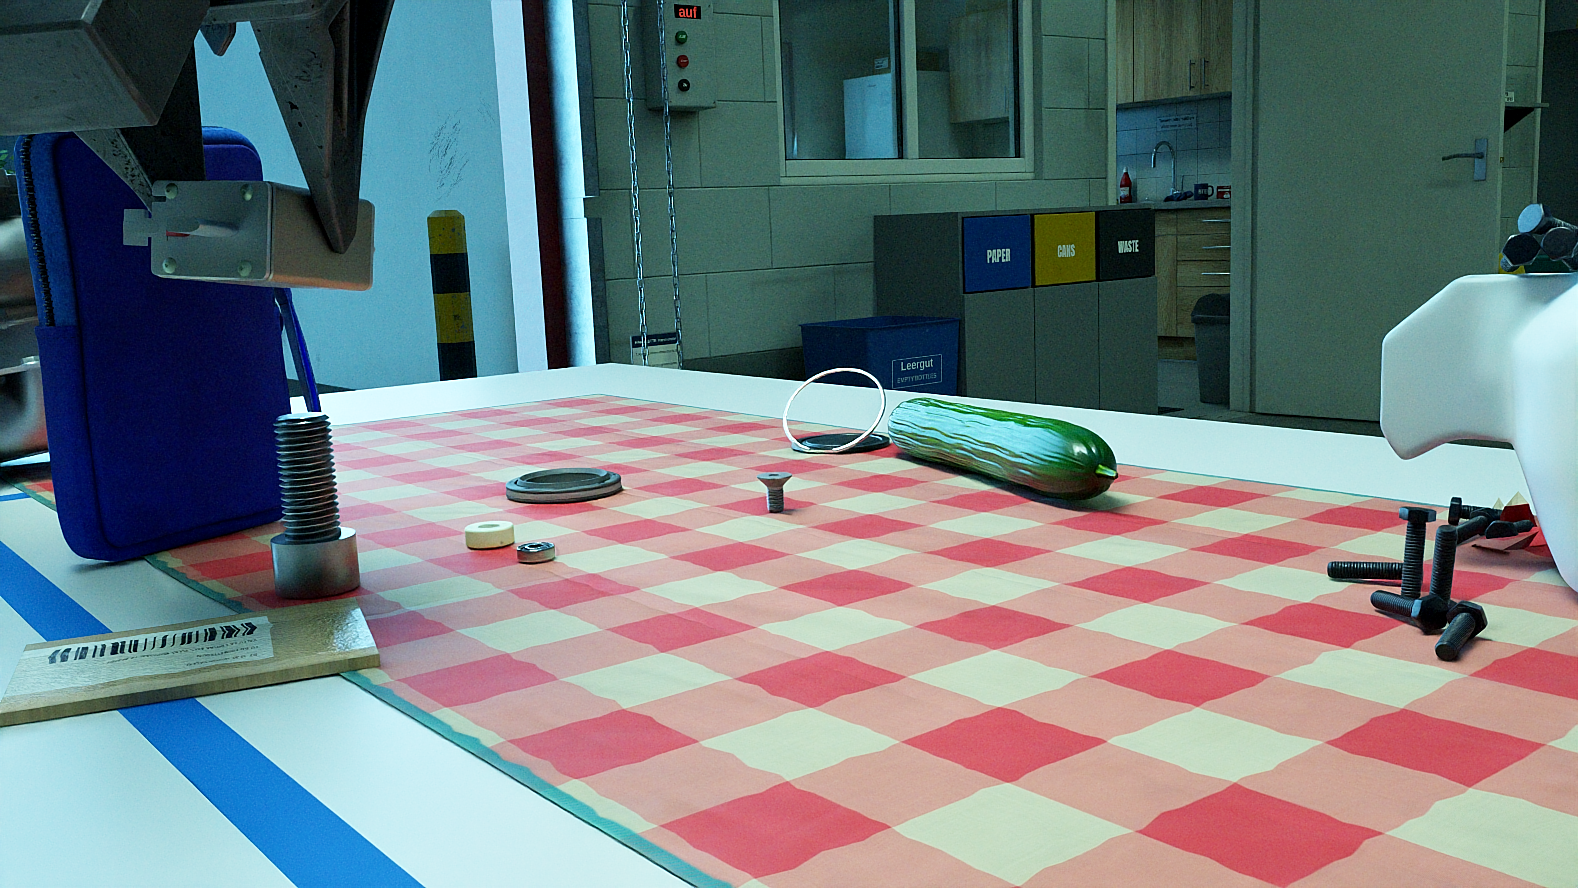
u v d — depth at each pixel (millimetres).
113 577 574
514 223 3973
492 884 289
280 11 395
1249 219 6017
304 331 5897
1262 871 278
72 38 328
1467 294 475
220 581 555
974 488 677
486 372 4669
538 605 499
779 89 4397
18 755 376
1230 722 359
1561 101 8540
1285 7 5742
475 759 358
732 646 440
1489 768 324
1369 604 457
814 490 690
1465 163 5331
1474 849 284
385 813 327
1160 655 414
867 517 621
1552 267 6594
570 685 410
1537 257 6647
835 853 294
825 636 447
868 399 1034
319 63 405
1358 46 5555
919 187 4749
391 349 5237
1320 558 518
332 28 423
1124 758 338
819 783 331
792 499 670
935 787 325
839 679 405
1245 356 6118
